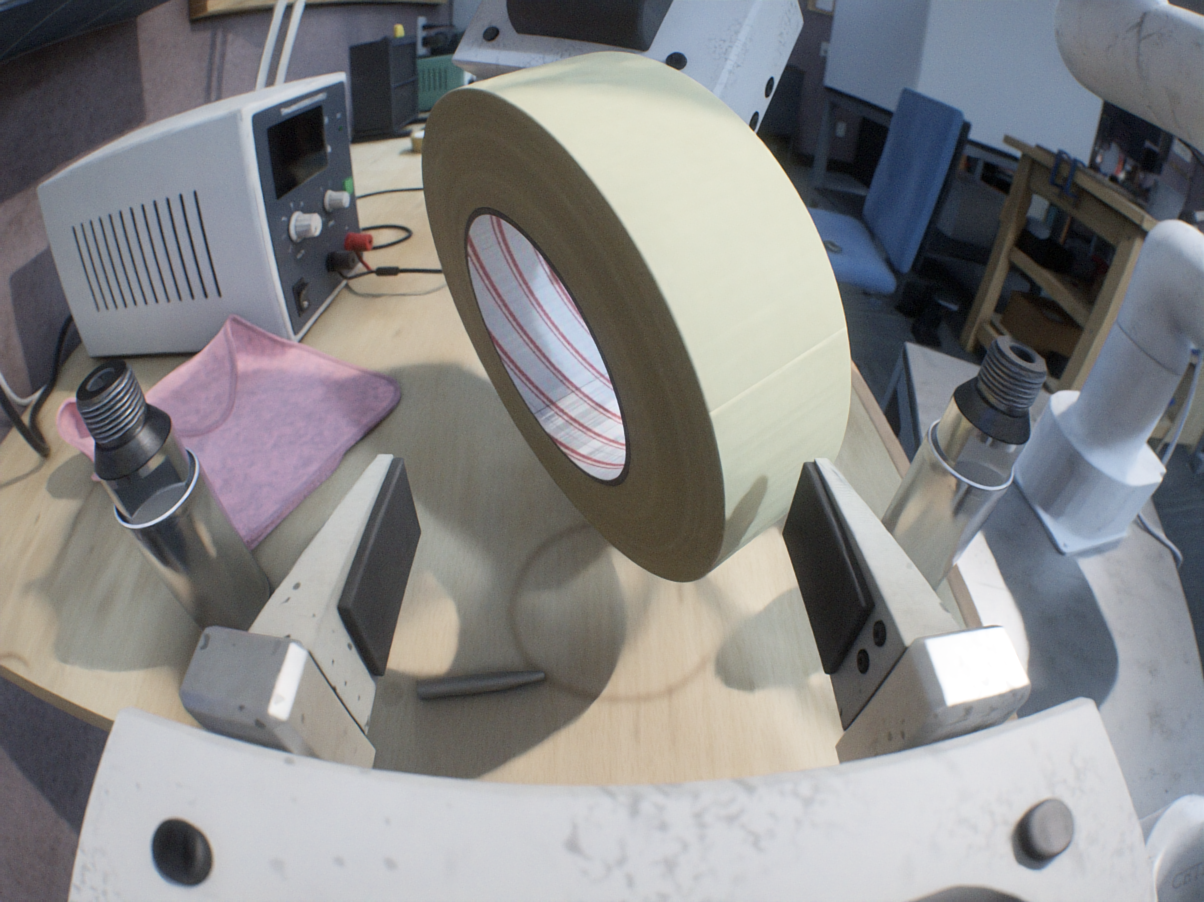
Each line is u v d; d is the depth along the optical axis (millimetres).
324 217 308
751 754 161
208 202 228
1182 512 1308
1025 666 293
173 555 131
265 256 255
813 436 108
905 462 267
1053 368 1521
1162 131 2909
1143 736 235
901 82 1572
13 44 107
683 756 161
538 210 101
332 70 749
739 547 124
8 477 207
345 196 306
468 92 97
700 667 185
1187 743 217
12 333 237
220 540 147
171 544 129
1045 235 2900
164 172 211
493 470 247
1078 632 308
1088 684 276
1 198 187
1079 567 354
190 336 287
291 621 60
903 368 577
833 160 3741
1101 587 338
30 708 225
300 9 390
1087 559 360
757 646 191
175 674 156
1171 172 3226
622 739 164
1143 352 284
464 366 302
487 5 152
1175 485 1416
